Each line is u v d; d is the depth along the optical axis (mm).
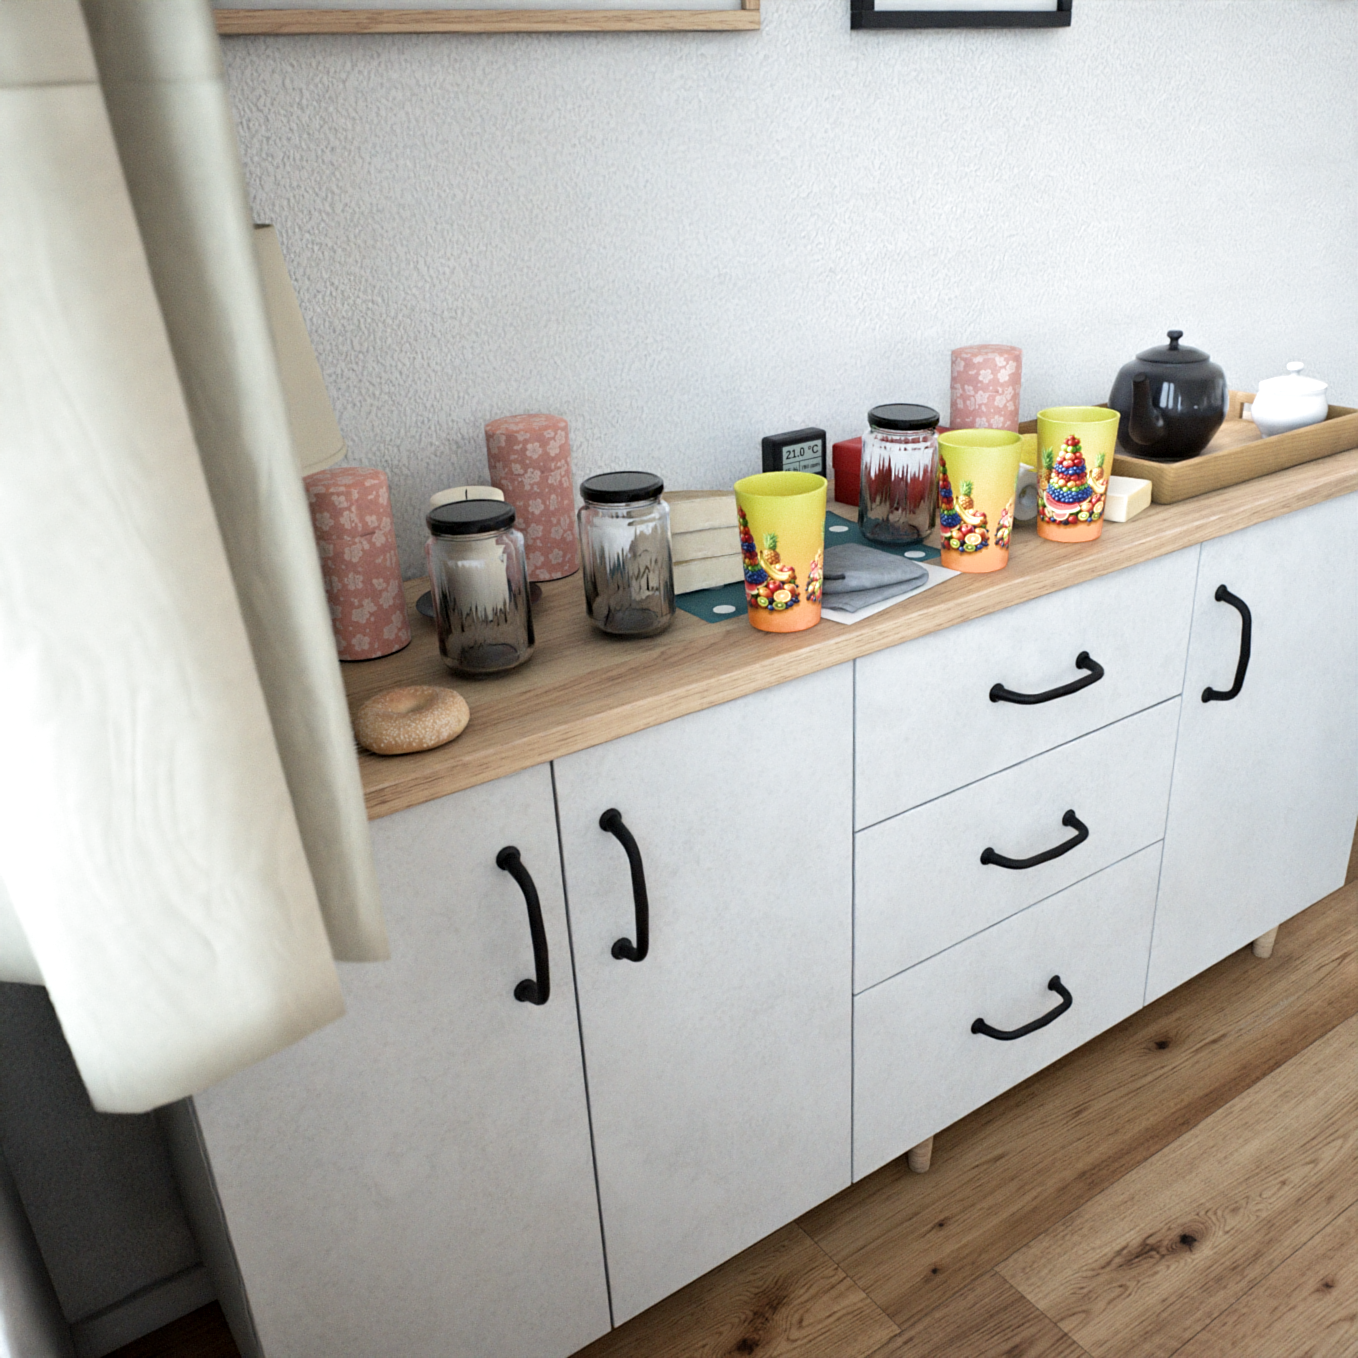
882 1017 1327
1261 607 1490
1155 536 1307
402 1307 1072
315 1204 985
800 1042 1262
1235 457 1442
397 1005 968
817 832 1176
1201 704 1485
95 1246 1358
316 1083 948
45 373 378
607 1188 1170
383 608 1086
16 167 359
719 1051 1197
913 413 1265
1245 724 1557
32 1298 1007
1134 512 1366
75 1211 1331
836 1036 1293
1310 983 1876
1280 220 1949
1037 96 1588
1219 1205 1508
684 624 1140
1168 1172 1559
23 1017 1232
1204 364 1504
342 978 931
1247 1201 1512
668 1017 1142
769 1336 1376
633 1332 1389
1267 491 1432
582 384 1355
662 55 1286
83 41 363
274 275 907
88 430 390
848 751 1164
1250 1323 1361
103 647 411
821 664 1091
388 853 919
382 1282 1050
